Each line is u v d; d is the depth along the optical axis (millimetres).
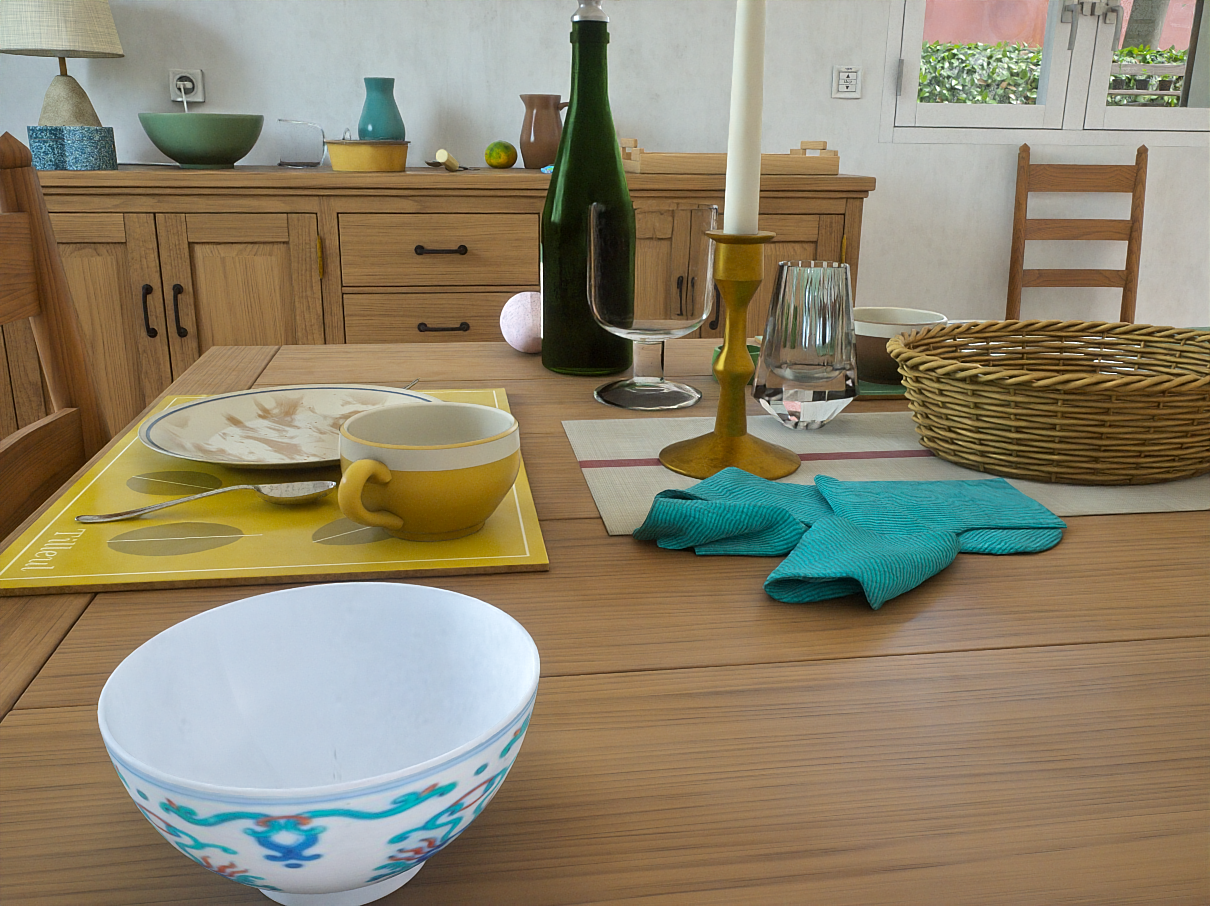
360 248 2206
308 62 2527
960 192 2859
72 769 357
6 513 684
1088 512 615
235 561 519
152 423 697
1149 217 2960
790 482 662
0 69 2436
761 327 2387
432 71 2574
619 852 319
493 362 1005
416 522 533
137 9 2441
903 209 2849
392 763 339
